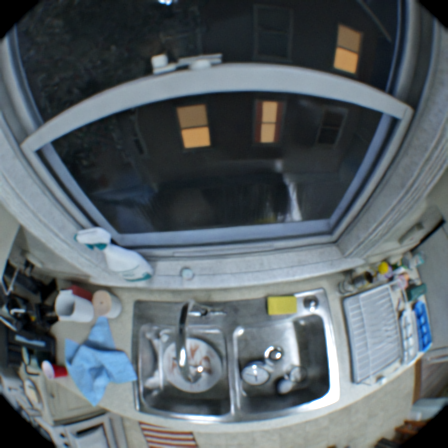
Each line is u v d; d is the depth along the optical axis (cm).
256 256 59.0
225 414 35.9
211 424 32.7
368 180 34.7
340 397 33.6
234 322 58.3
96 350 44.1
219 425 32.5
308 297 61.0
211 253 54.8
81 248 41.7
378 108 19.2
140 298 64.0
